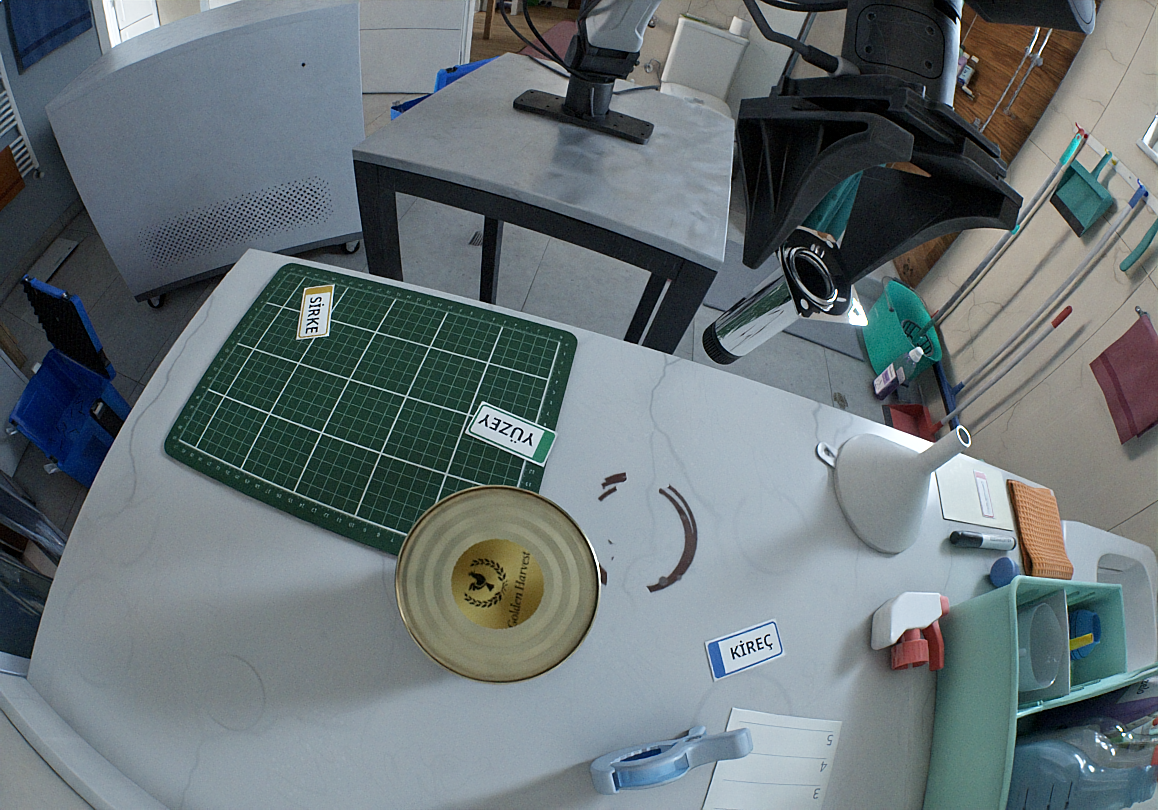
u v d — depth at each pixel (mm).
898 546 335
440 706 237
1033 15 65
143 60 633
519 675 155
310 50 888
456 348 377
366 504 295
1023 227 1162
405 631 259
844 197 1707
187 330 342
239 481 282
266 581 254
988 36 1165
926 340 1630
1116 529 606
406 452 321
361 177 510
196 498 270
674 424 378
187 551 248
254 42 786
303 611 250
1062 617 230
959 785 183
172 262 1172
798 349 1721
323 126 1099
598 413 371
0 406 747
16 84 710
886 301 1702
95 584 208
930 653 277
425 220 1755
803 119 146
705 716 255
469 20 2135
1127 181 585
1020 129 1105
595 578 177
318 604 255
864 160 132
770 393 415
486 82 635
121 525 240
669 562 314
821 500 361
